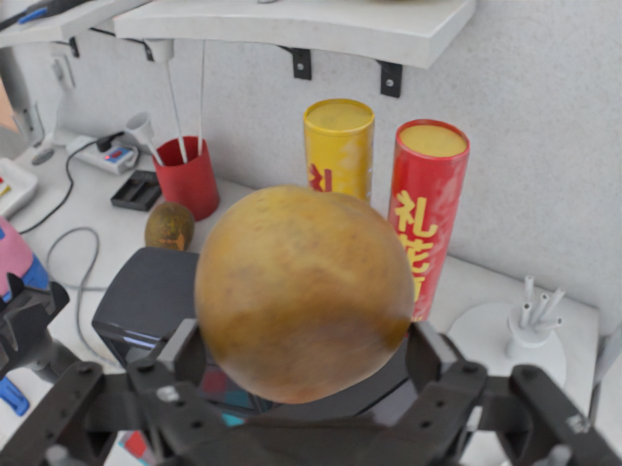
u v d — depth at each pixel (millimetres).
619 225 391
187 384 92
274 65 520
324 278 114
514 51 352
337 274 115
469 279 533
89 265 586
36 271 521
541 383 96
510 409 101
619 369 443
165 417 77
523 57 351
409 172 237
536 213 453
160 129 740
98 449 92
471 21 357
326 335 123
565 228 441
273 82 540
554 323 334
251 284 116
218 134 665
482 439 370
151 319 326
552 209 437
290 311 114
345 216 126
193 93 632
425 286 299
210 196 638
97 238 625
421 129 252
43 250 616
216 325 122
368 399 271
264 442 80
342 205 133
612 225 397
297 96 535
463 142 241
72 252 609
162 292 346
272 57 513
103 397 98
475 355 435
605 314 474
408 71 433
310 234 118
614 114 325
